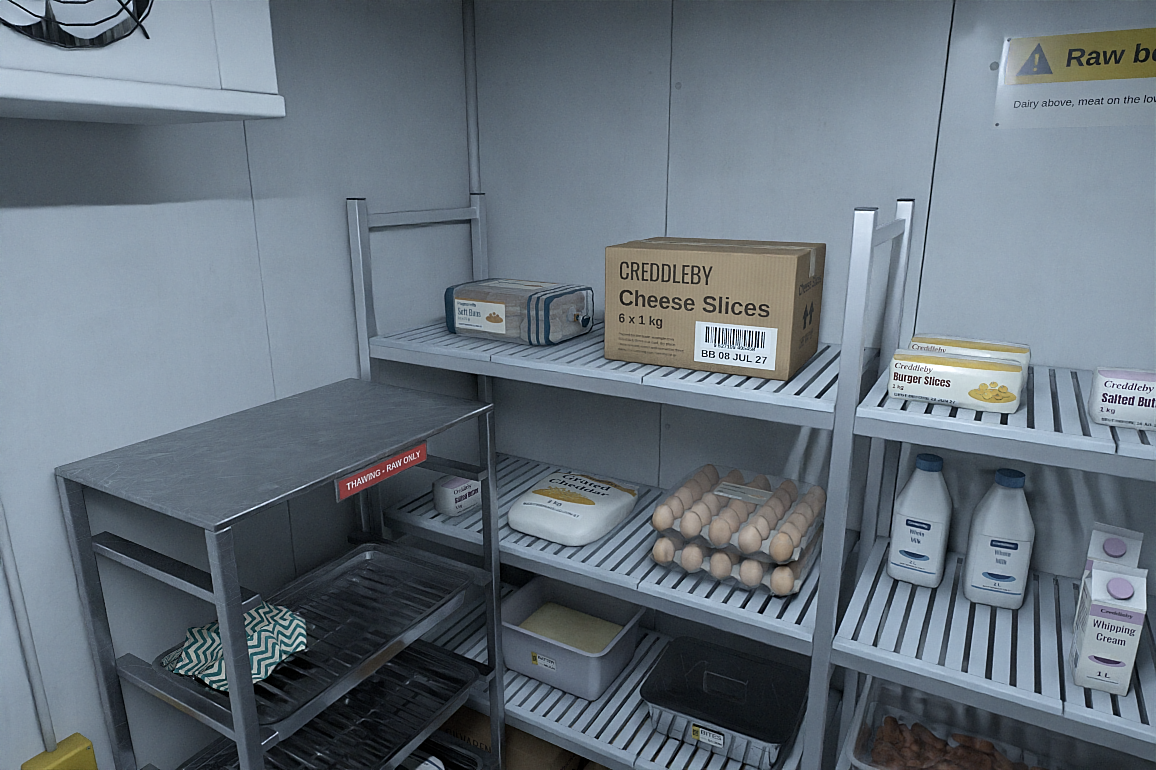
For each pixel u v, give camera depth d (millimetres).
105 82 848
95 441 1247
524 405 2100
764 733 1525
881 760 1527
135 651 1357
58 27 944
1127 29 1264
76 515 1193
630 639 1851
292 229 1529
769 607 1388
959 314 1495
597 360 1472
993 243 1437
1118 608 1122
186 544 1417
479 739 1945
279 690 1264
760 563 1461
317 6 1509
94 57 842
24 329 1135
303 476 1140
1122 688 1147
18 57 780
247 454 1230
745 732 1522
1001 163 1400
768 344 1316
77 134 1162
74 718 1278
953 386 1162
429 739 1763
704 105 1652
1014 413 1143
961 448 1113
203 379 1402
